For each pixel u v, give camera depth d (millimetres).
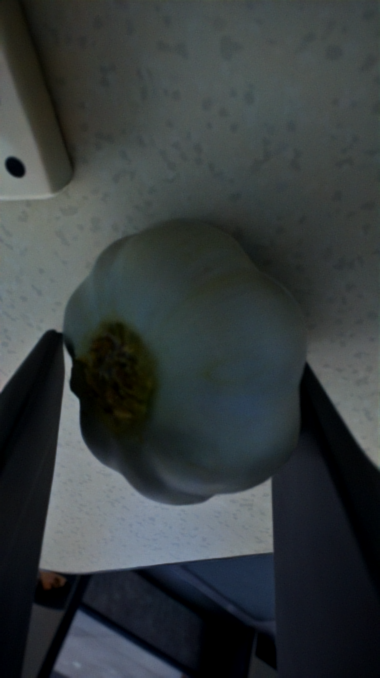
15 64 72
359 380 105
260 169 80
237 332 65
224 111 76
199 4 67
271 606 2074
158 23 70
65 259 104
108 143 84
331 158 76
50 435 89
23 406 75
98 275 80
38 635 1635
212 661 2283
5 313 121
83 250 102
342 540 65
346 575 64
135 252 73
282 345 67
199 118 78
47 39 76
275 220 86
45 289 112
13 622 78
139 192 89
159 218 92
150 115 79
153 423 73
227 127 77
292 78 70
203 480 71
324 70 69
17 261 109
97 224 96
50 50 77
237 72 72
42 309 117
